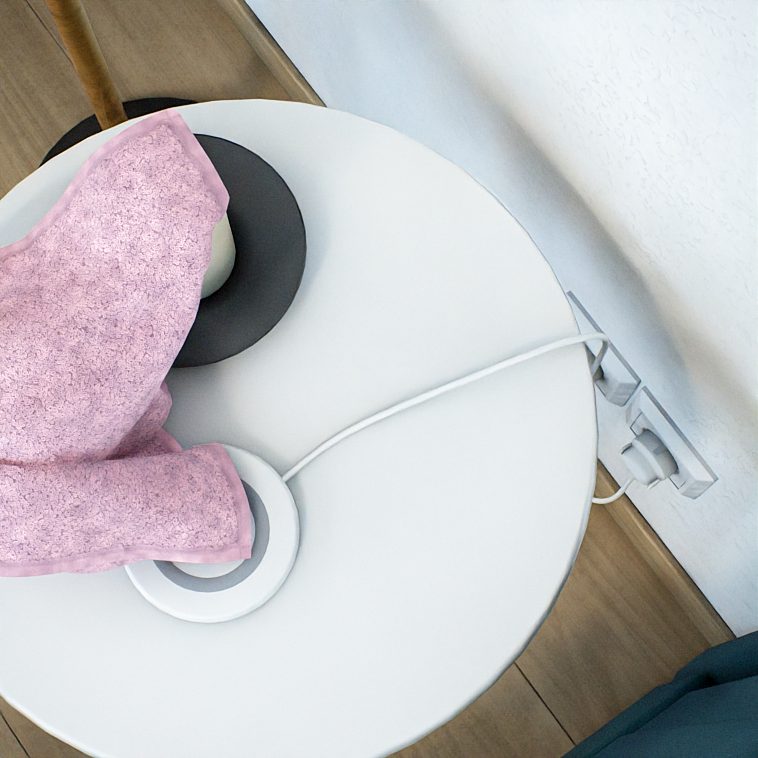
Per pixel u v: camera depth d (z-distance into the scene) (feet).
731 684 3.304
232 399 3.130
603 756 3.573
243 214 3.169
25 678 3.020
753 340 3.018
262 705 3.000
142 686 3.012
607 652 4.780
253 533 3.039
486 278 3.173
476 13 3.237
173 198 2.789
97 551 2.887
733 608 4.397
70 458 2.812
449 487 3.083
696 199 2.836
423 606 3.034
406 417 3.115
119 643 3.031
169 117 2.861
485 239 3.191
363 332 3.154
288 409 3.123
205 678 3.013
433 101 3.894
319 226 3.204
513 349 3.141
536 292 3.165
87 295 2.774
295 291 3.111
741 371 3.179
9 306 2.798
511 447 3.098
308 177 3.227
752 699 2.804
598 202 3.300
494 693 4.761
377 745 2.980
